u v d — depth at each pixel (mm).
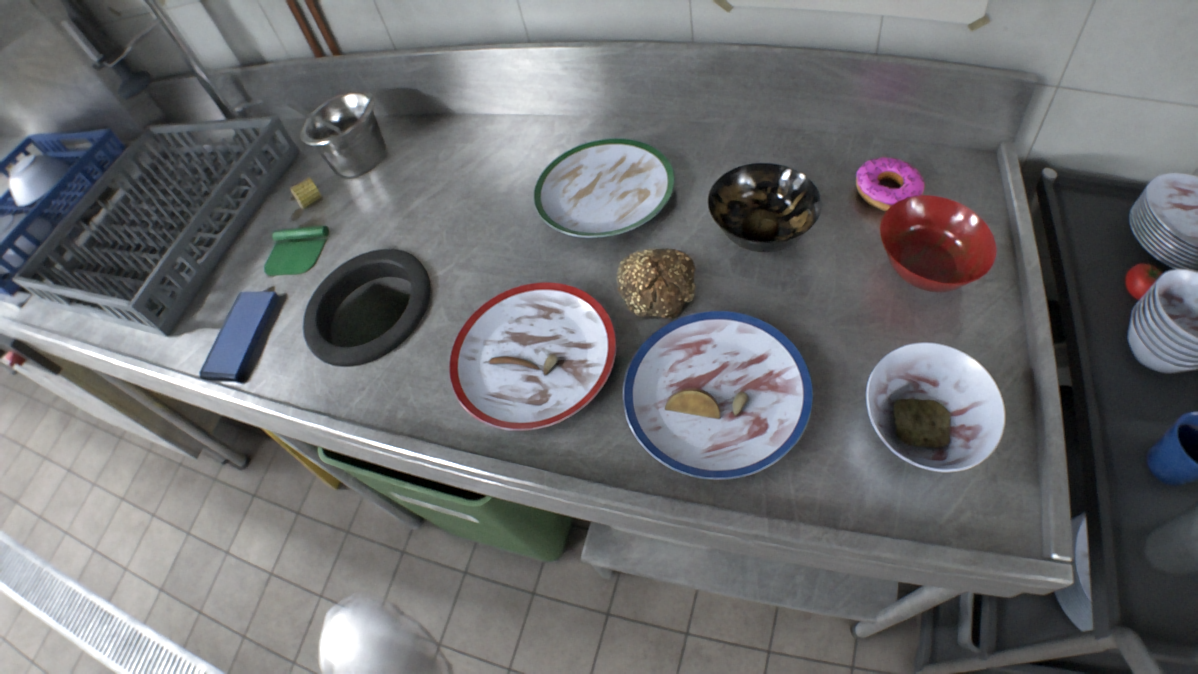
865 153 939
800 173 844
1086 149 868
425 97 1162
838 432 688
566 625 1416
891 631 1277
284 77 1201
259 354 906
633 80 1007
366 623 1480
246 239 1082
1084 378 677
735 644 1328
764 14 874
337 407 823
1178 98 740
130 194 1225
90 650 1511
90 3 1172
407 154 1133
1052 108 834
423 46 1100
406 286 1004
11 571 1708
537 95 1090
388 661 1416
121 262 1064
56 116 1408
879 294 785
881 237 757
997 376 688
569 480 679
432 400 805
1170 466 572
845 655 1268
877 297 783
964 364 648
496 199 1011
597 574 1478
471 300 893
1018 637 812
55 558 1719
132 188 1188
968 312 745
